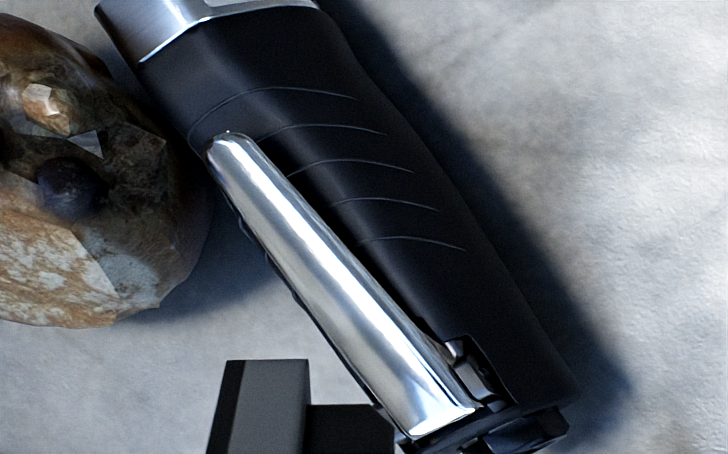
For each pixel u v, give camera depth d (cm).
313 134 30.7
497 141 32.9
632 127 31.3
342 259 29.5
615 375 31.9
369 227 30.0
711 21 30.3
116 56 37.9
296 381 13.4
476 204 33.2
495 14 32.6
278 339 36.1
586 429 32.4
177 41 31.3
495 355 29.4
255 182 30.0
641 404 31.7
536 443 29.8
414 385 29.1
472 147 33.2
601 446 32.2
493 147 32.9
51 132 30.5
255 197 30.0
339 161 30.4
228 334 36.8
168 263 32.6
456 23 33.1
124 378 38.6
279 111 30.9
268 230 30.0
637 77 31.2
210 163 30.4
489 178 33.0
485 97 32.9
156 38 31.6
